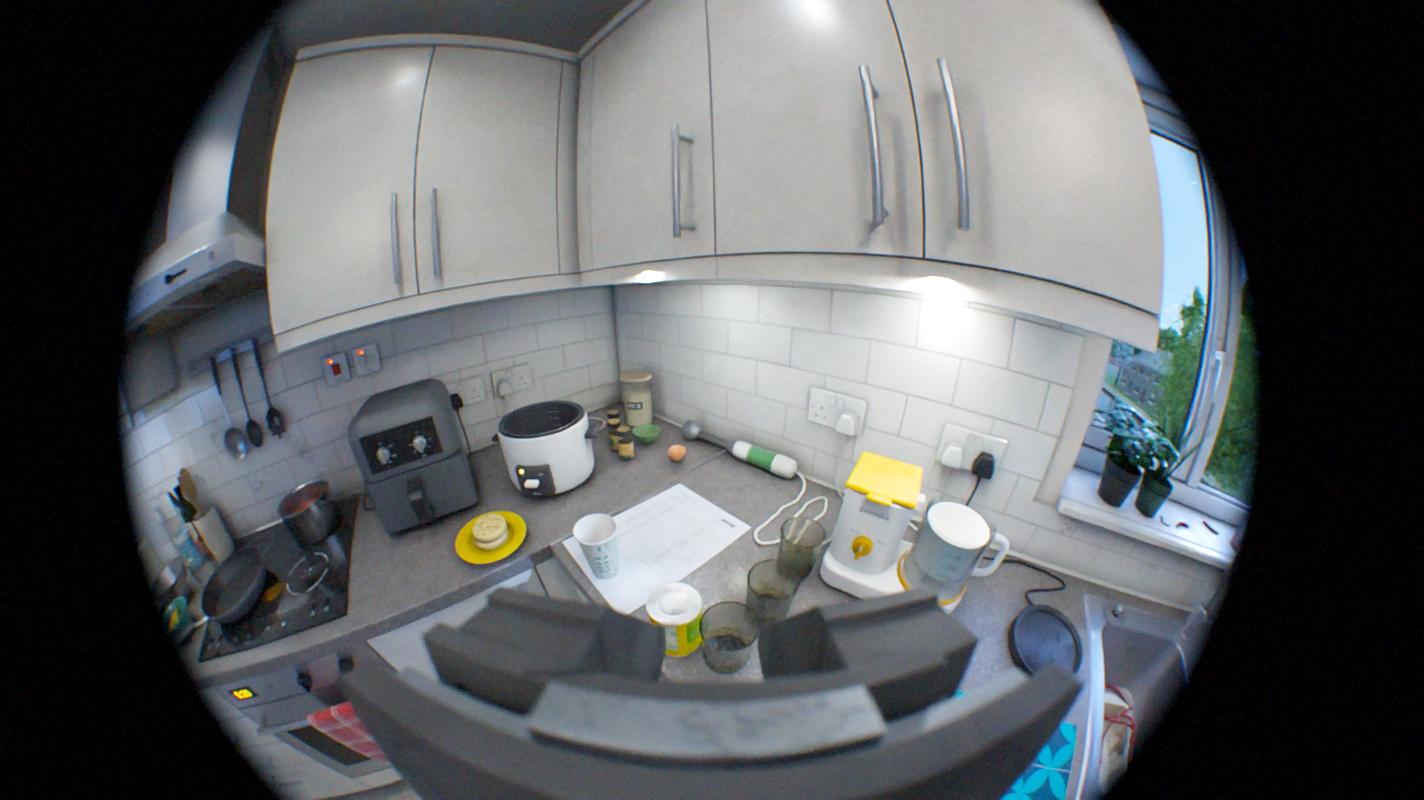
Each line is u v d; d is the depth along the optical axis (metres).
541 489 0.731
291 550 0.373
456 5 0.295
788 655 0.066
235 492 0.300
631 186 0.573
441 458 0.606
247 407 0.339
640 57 0.438
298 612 0.248
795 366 0.781
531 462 0.716
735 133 0.384
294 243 0.280
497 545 0.577
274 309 0.281
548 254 0.745
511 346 1.015
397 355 0.734
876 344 0.619
